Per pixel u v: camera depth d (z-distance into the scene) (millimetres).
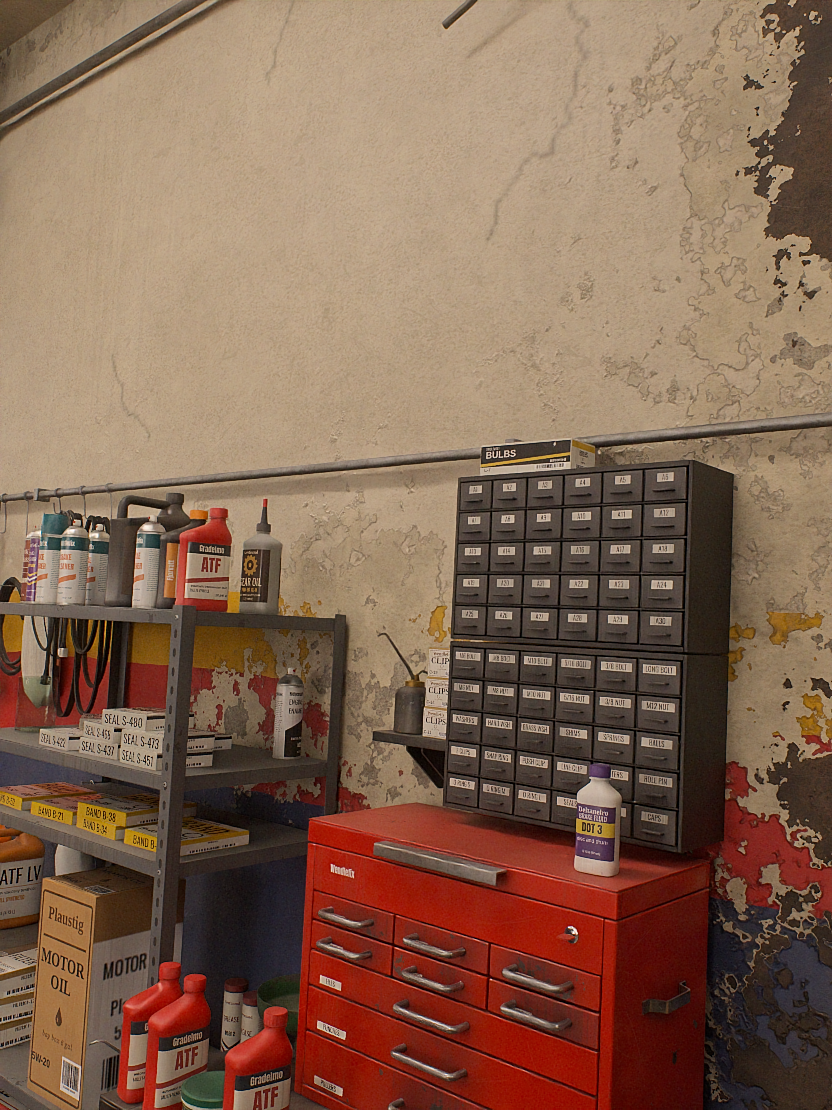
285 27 2721
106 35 3343
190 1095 1676
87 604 2517
